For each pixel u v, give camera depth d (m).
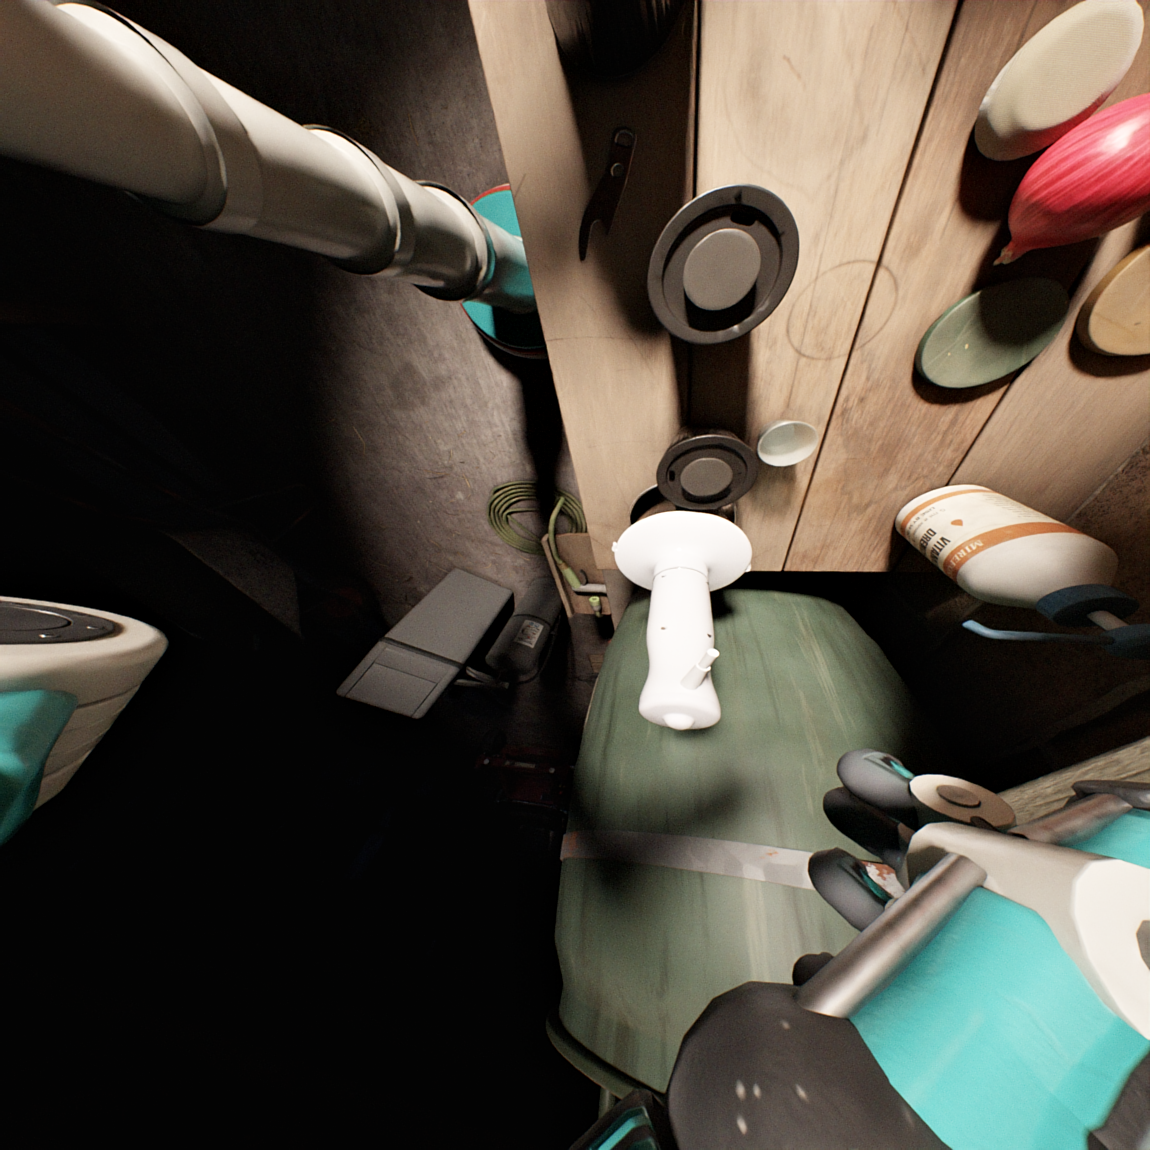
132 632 0.133
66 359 1.331
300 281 1.031
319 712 4.428
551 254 0.302
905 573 0.705
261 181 0.286
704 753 0.395
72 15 0.211
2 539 2.411
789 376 0.342
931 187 0.247
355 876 7.481
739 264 0.205
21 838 3.651
